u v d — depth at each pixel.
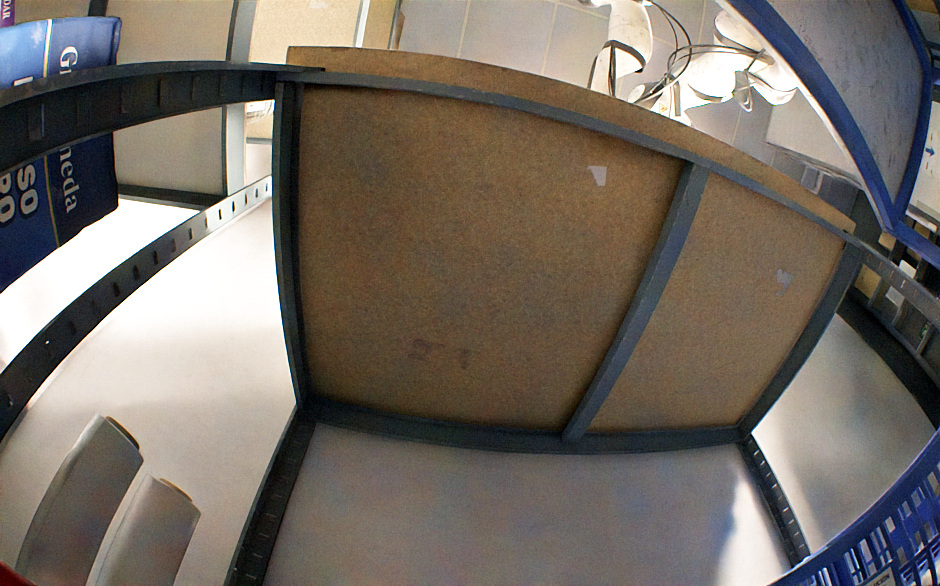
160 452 0.401
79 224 0.206
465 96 0.332
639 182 0.428
